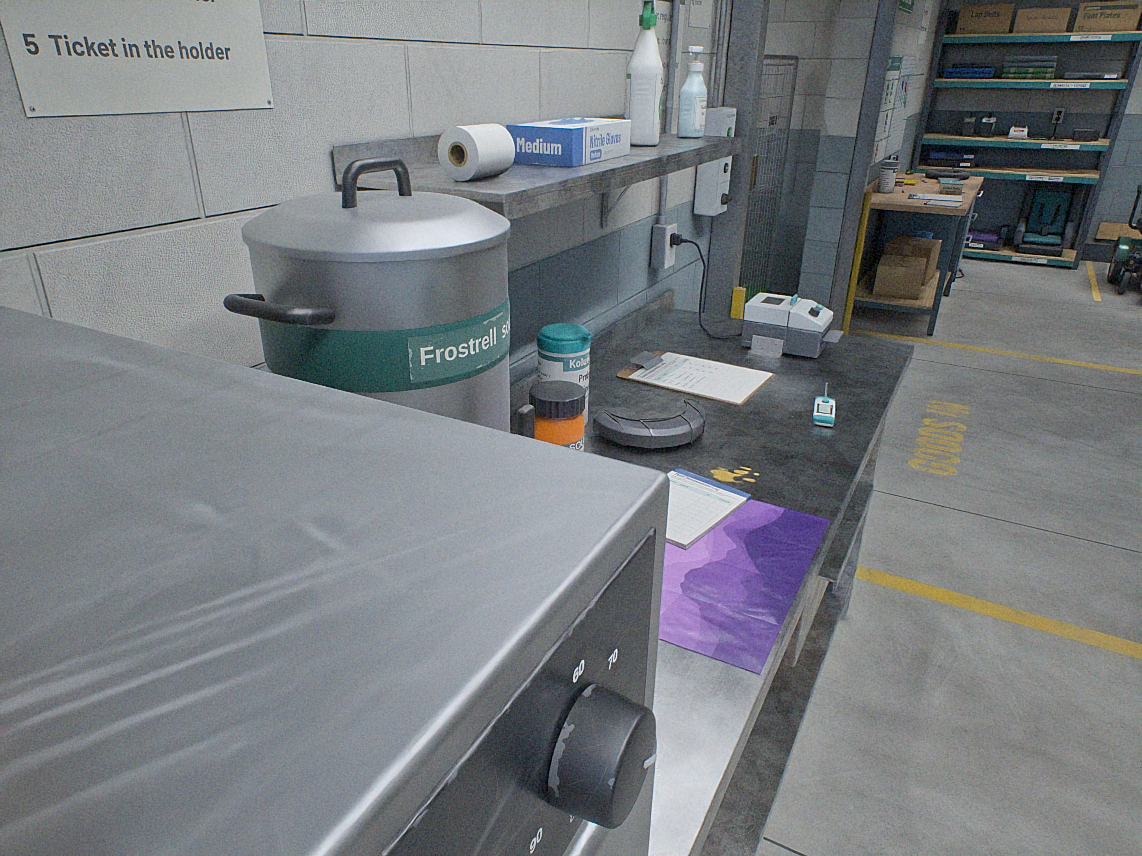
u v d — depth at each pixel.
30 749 0.181
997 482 3.347
